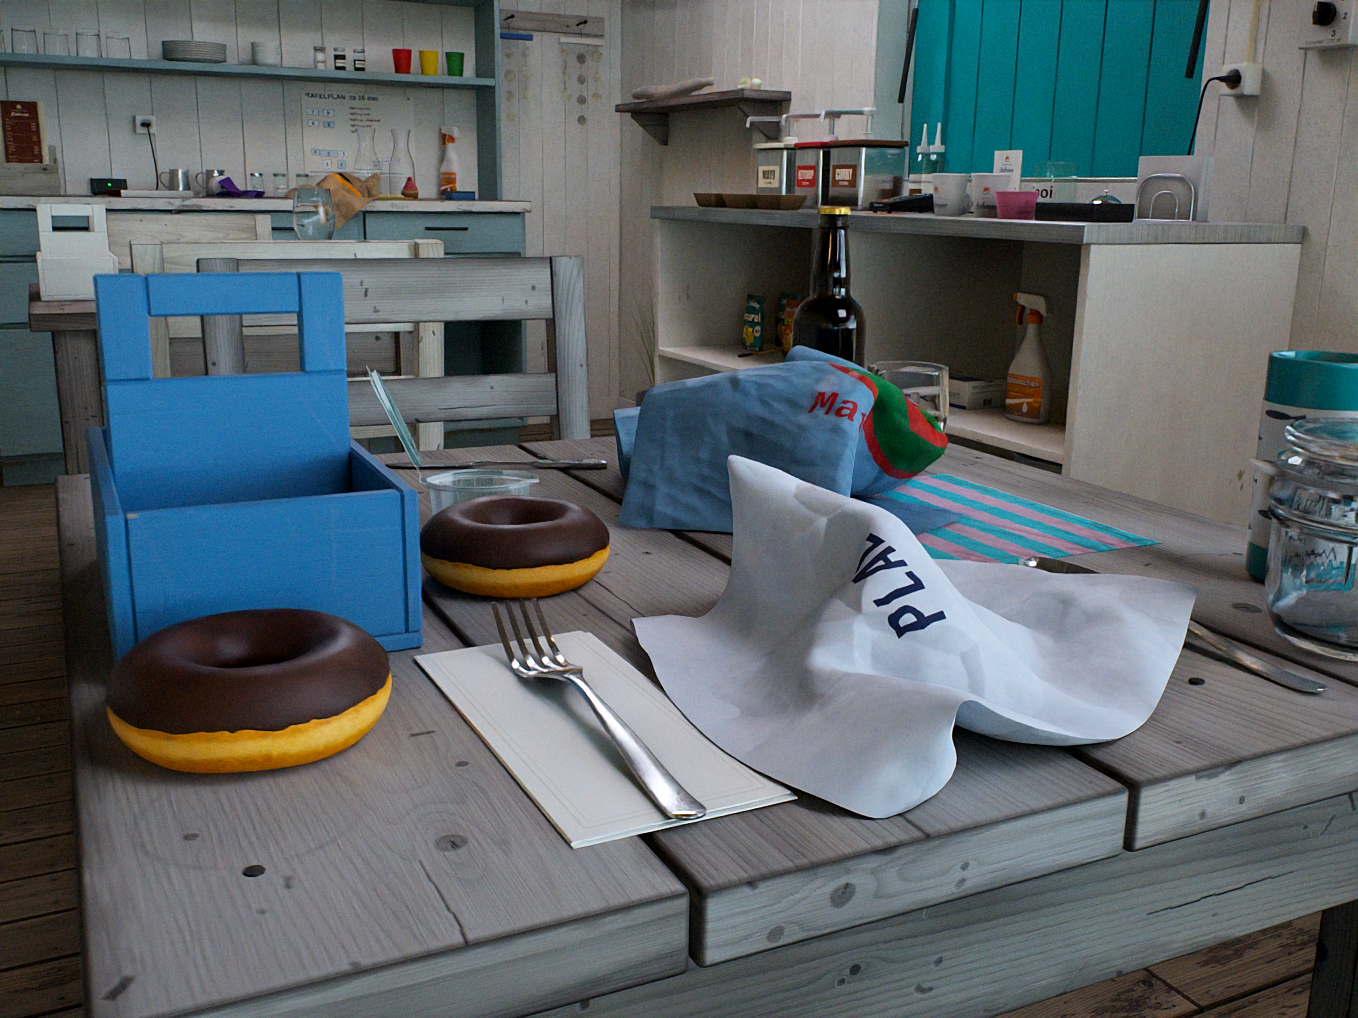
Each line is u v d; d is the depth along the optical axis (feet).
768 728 1.644
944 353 10.429
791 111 13.589
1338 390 2.214
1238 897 1.959
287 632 1.687
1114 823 1.542
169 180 14.738
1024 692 1.705
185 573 1.775
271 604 1.836
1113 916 1.844
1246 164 8.631
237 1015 1.110
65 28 14.258
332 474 2.179
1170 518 2.828
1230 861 1.931
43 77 14.268
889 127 12.448
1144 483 8.145
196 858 1.336
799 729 1.591
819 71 13.054
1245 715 1.754
